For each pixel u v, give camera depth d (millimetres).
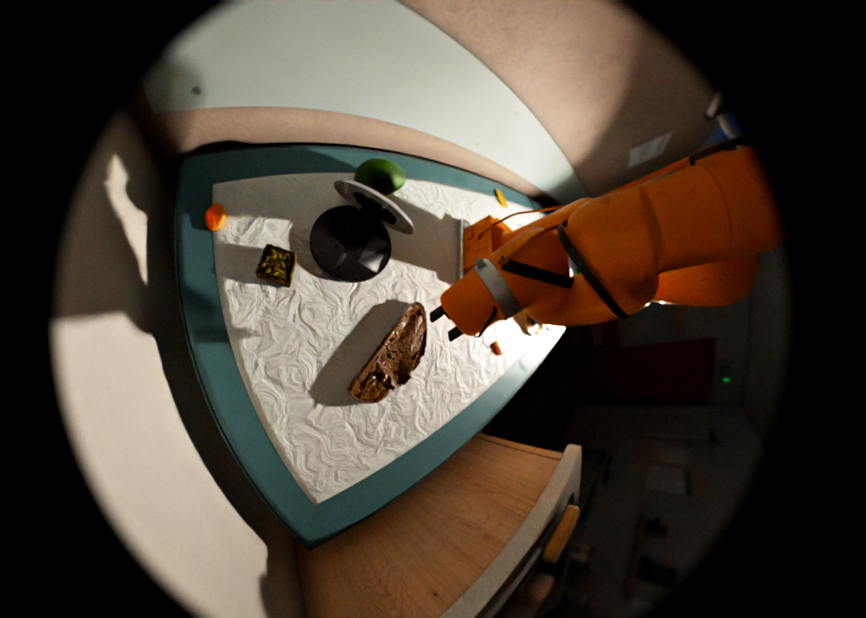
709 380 1002
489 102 284
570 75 200
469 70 203
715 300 94
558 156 522
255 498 206
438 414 342
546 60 175
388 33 123
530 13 96
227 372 175
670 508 587
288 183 241
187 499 85
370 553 200
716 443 654
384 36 126
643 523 582
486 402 418
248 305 202
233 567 76
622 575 427
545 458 300
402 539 223
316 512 194
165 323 157
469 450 416
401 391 309
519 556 145
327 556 192
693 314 1129
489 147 452
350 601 119
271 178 225
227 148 195
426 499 305
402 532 237
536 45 148
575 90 237
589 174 699
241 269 199
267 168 221
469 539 198
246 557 101
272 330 217
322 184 275
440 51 162
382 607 112
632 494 917
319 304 258
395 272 335
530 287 198
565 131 394
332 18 85
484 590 116
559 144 463
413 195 385
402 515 276
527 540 163
